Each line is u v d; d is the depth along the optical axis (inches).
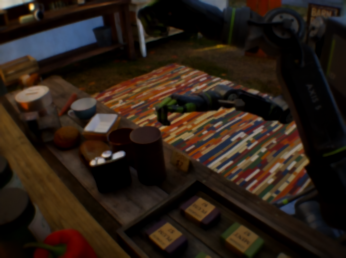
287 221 26.08
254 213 25.38
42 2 123.87
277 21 14.29
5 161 17.31
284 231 23.43
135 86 120.20
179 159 33.20
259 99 36.10
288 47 14.99
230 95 32.68
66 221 18.06
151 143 28.11
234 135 87.28
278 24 14.26
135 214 28.08
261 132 87.77
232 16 15.31
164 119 29.61
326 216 16.07
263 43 15.86
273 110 37.85
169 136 88.82
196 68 132.83
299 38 14.73
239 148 81.91
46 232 15.66
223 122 93.63
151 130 29.55
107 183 30.02
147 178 30.77
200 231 25.56
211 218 25.49
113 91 117.65
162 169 30.95
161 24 15.98
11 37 101.54
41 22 105.91
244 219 26.34
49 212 18.74
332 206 15.52
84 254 13.28
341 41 27.21
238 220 26.29
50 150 37.82
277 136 85.55
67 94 51.91
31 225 14.34
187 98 30.33
